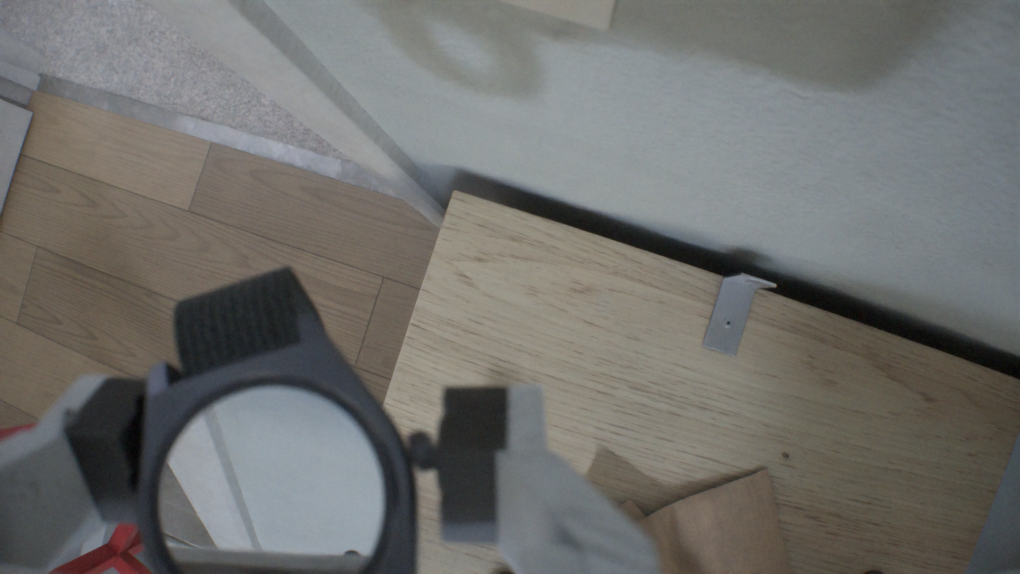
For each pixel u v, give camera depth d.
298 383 0.093
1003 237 0.220
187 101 1.328
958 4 0.109
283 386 0.093
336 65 0.304
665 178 0.319
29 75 1.322
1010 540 0.428
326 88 0.322
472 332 0.463
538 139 0.326
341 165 1.295
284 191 1.304
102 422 0.089
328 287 1.290
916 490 0.436
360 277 1.286
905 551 0.435
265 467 0.089
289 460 0.090
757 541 0.438
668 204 0.373
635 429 0.453
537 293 0.461
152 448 0.089
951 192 0.200
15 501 0.080
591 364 0.457
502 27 0.201
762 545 0.438
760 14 0.143
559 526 0.074
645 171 0.318
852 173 0.220
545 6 0.165
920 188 0.208
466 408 0.094
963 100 0.142
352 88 0.340
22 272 1.344
